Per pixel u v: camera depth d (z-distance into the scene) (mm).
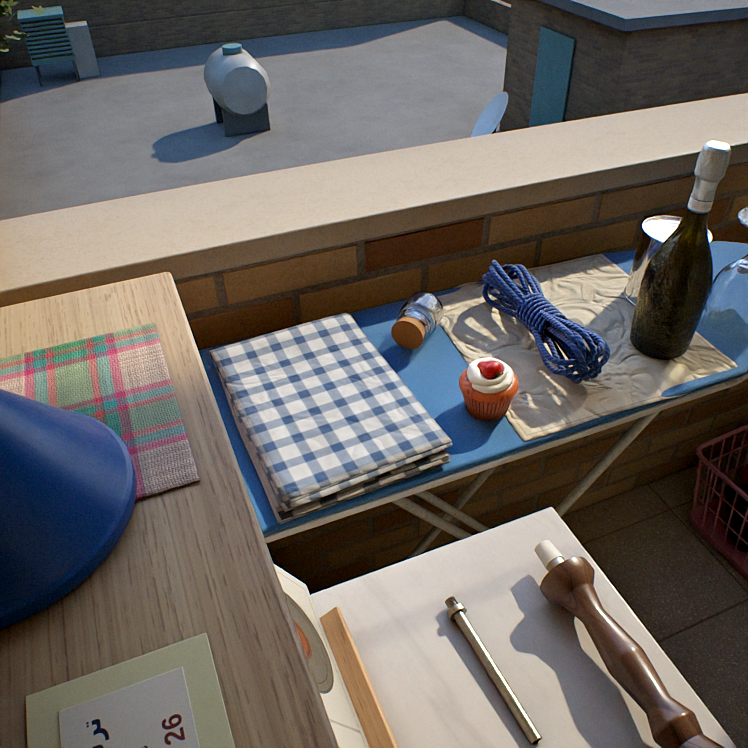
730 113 1351
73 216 1030
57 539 248
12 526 239
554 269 1166
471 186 1093
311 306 1099
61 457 259
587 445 1673
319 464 803
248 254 980
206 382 344
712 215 1342
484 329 1037
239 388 907
